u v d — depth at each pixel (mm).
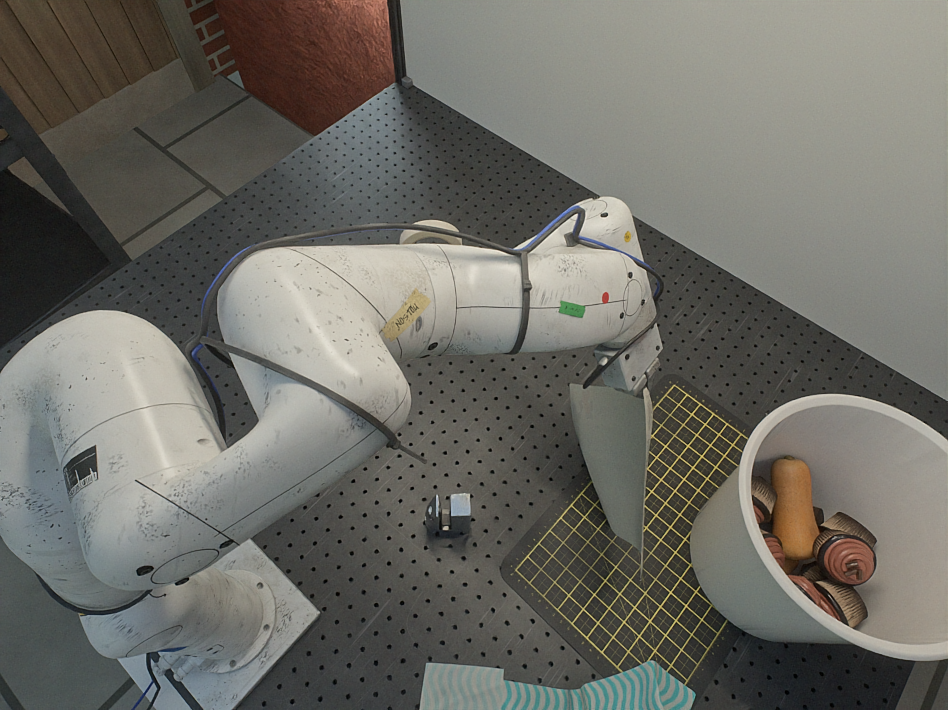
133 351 355
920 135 767
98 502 307
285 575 848
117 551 299
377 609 827
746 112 899
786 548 788
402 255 406
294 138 2423
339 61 1960
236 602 704
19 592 1557
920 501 725
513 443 951
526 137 1252
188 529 306
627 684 783
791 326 1070
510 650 809
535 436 958
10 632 1510
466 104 1310
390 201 1207
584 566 857
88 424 326
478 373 1014
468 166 1260
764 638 801
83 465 318
